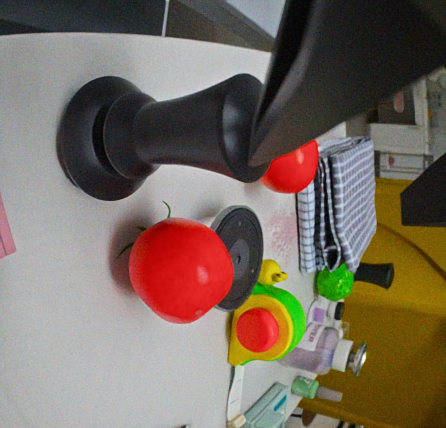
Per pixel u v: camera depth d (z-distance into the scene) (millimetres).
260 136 66
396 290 794
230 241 260
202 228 199
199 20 1365
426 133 3292
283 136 58
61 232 184
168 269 182
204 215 286
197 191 276
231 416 347
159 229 195
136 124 162
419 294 754
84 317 199
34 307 171
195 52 259
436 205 86
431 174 89
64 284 187
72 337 192
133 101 170
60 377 184
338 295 479
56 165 178
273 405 392
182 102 146
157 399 256
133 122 164
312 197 407
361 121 3577
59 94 174
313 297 513
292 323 300
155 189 241
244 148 131
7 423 151
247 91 131
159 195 244
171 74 241
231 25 457
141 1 810
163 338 258
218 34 1476
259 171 144
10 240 139
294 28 57
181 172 260
